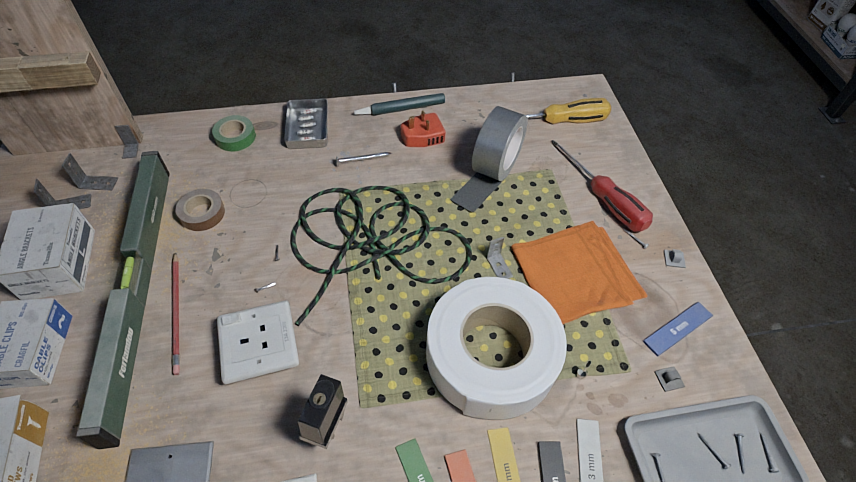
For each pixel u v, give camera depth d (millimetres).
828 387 1475
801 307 1618
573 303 697
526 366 596
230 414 616
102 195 799
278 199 799
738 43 2378
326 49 2312
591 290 710
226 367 620
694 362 660
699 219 1806
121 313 632
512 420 616
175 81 2177
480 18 2461
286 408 621
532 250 745
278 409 620
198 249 746
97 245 748
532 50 2328
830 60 2067
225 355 628
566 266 731
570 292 708
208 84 2169
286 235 762
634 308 702
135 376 640
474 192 808
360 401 626
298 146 853
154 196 756
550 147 870
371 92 2155
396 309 695
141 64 2236
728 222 1800
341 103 924
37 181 749
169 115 900
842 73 2023
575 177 833
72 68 714
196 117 899
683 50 2343
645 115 2099
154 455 582
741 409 621
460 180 824
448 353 603
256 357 628
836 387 1475
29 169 827
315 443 560
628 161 854
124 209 785
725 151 1992
